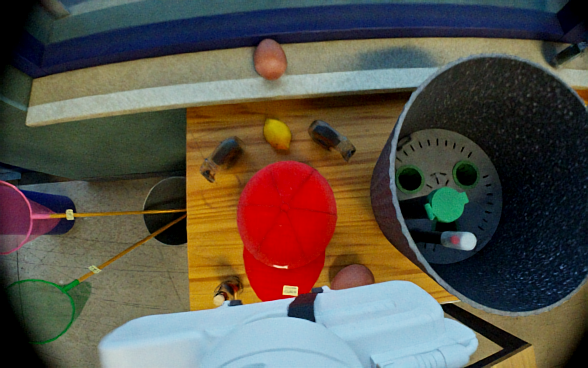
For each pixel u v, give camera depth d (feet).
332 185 1.815
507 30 1.692
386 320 0.459
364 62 1.736
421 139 1.622
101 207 4.278
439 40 1.764
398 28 1.679
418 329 0.445
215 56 1.747
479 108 1.367
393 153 0.949
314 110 1.899
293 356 0.267
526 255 1.221
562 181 1.183
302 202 1.462
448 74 1.061
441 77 1.050
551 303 0.866
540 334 3.913
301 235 1.434
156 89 1.713
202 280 1.719
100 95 1.711
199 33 1.671
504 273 1.205
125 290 4.068
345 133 1.872
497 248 1.422
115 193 4.315
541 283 1.008
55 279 4.082
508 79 1.126
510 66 1.054
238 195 1.806
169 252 4.166
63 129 2.105
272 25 1.676
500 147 1.492
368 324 0.455
